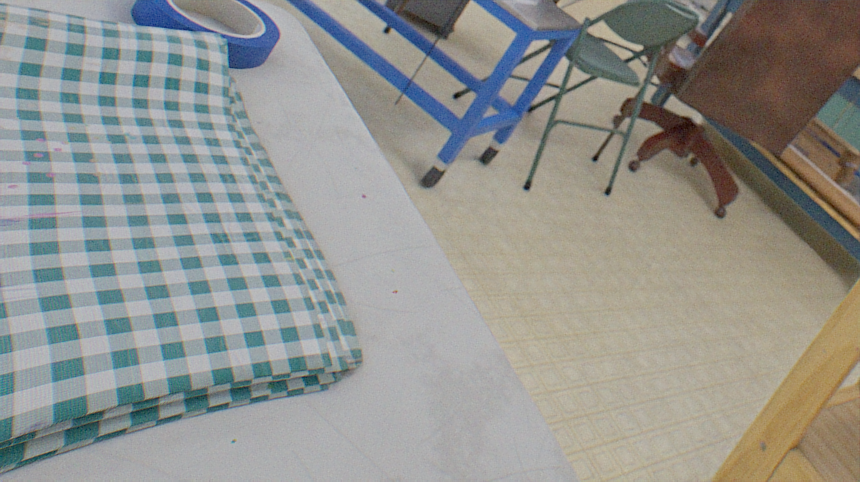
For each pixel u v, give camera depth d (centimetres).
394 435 42.6
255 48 66.7
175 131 52.3
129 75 53.4
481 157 251.3
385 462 40.9
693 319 244.2
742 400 218.9
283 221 50.3
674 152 353.6
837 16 308.3
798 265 352.9
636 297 234.6
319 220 54.9
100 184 45.2
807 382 163.6
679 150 352.6
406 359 48.0
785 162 398.9
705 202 352.8
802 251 375.2
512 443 47.1
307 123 65.3
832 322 163.9
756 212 386.8
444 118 217.9
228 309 41.8
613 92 426.5
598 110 379.9
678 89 322.8
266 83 67.2
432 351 49.9
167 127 52.3
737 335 252.9
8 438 33.0
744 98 320.3
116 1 65.3
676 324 234.7
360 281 51.7
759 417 167.5
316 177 59.2
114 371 36.3
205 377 38.2
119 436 35.6
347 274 51.6
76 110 49.6
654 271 257.8
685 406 199.4
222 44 60.5
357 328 47.8
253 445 37.9
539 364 179.1
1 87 48.0
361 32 291.3
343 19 292.4
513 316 189.4
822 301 329.7
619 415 180.2
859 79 384.1
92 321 37.7
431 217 206.7
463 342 52.4
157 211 45.4
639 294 237.4
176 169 49.1
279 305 43.8
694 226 317.2
